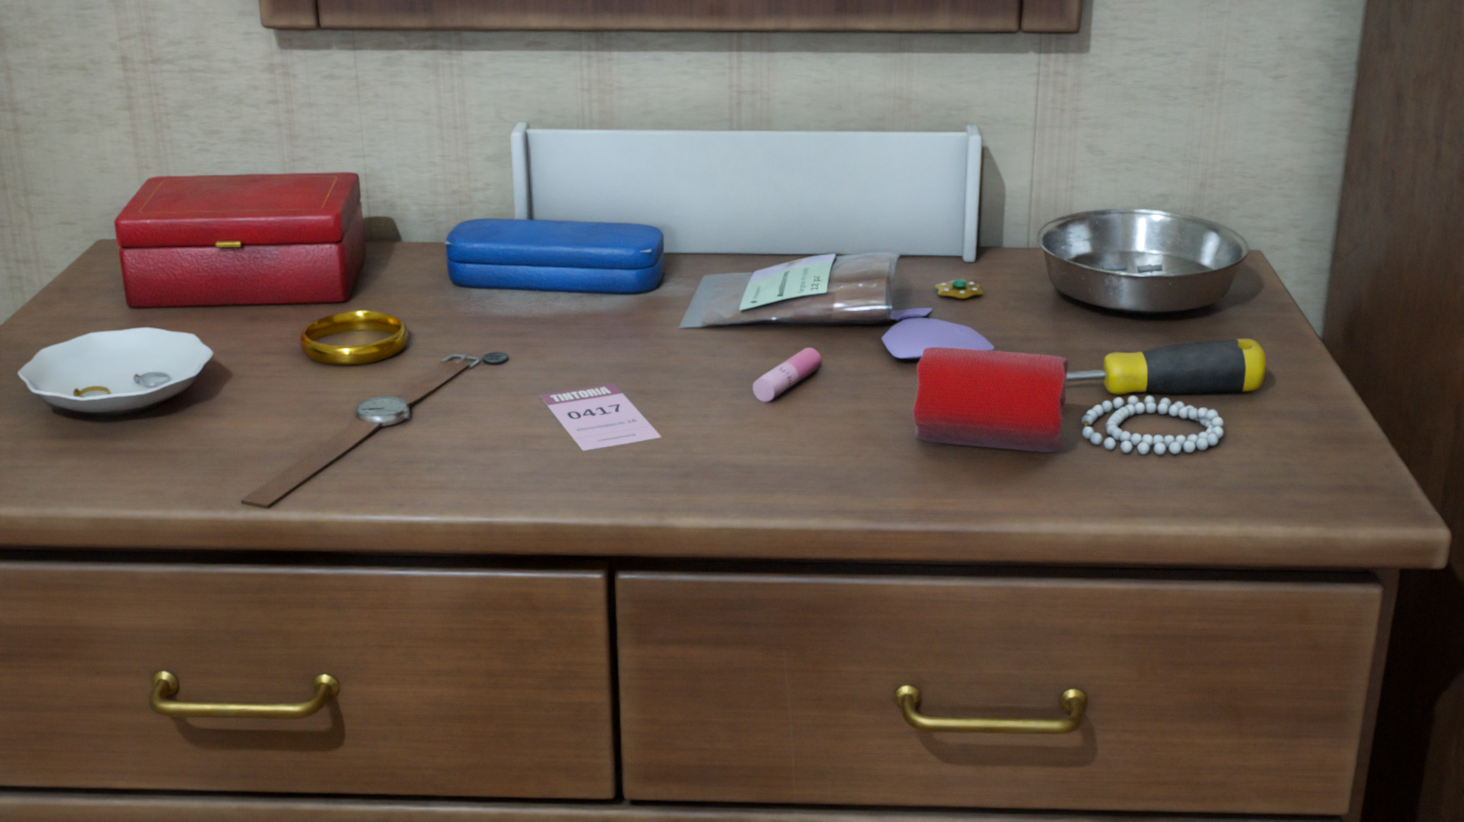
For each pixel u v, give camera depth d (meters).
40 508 1.031
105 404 1.119
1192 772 1.076
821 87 1.416
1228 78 1.399
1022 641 1.045
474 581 1.045
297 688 1.079
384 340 1.225
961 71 1.406
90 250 1.442
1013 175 1.438
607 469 1.073
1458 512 1.148
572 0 1.368
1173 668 1.048
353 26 1.384
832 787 1.091
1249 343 1.165
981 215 1.452
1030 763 1.078
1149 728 1.065
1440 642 1.177
